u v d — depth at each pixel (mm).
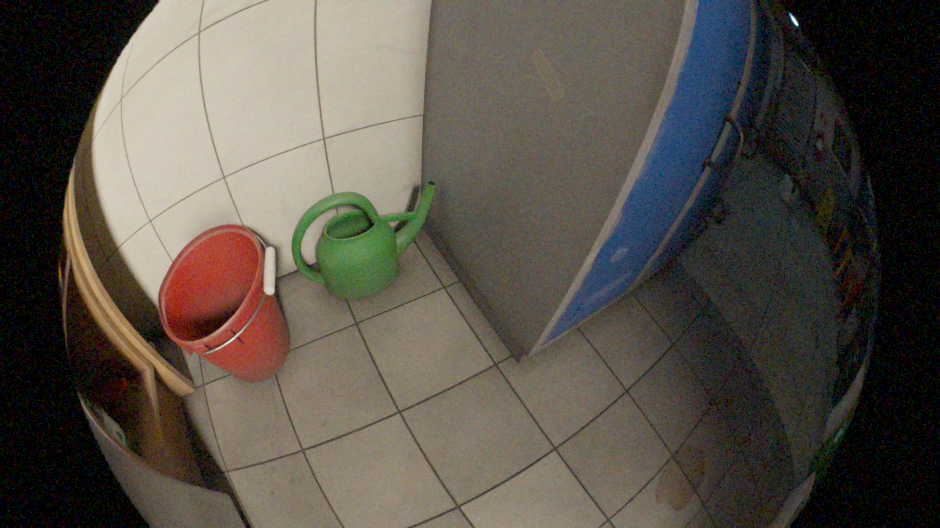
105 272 267
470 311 670
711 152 357
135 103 162
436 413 531
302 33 325
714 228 1001
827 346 669
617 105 236
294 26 306
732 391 576
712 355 645
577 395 573
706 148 332
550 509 428
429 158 620
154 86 183
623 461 485
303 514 364
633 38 184
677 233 569
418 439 497
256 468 395
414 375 571
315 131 477
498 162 430
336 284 609
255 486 370
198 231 446
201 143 344
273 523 329
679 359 635
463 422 525
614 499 434
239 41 263
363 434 487
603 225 311
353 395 530
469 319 658
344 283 607
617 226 332
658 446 502
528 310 502
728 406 550
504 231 482
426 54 473
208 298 486
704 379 601
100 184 165
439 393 557
